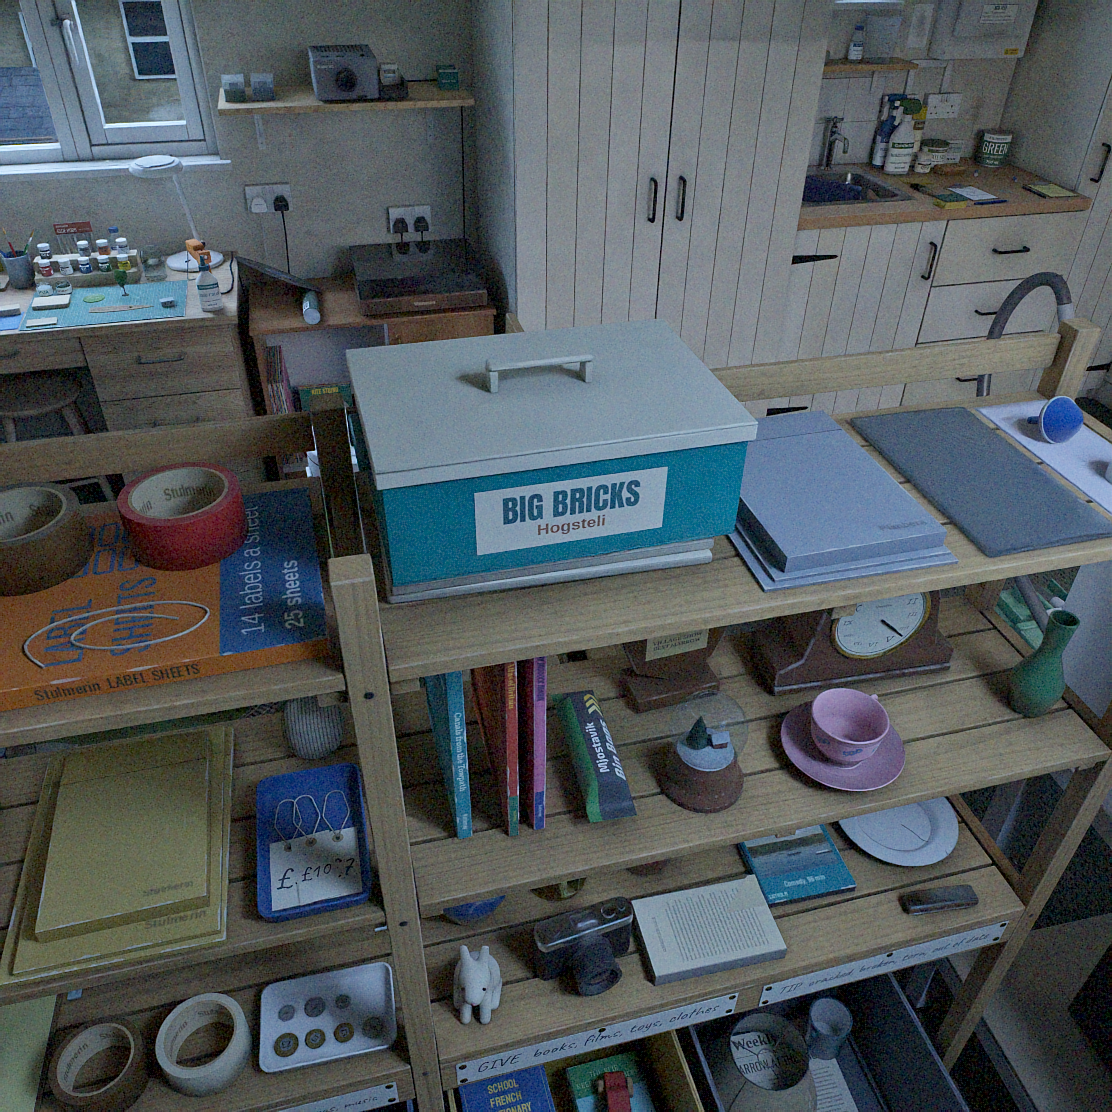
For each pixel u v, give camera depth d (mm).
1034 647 2436
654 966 1193
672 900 1269
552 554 784
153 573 790
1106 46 3201
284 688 717
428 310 3140
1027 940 1762
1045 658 1098
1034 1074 1567
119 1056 1114
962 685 1184
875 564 839
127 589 772
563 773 1060
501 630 770
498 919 1266
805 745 1091
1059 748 1102
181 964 883
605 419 756
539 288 2977
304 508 871
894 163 3522
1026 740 1111
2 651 711
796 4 2673
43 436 3475
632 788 1045
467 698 1151
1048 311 3601
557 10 2525
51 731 683
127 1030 1091
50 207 3051
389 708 758
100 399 2854
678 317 3165
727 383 1003
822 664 1143
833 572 831
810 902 1294
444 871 956
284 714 1046
